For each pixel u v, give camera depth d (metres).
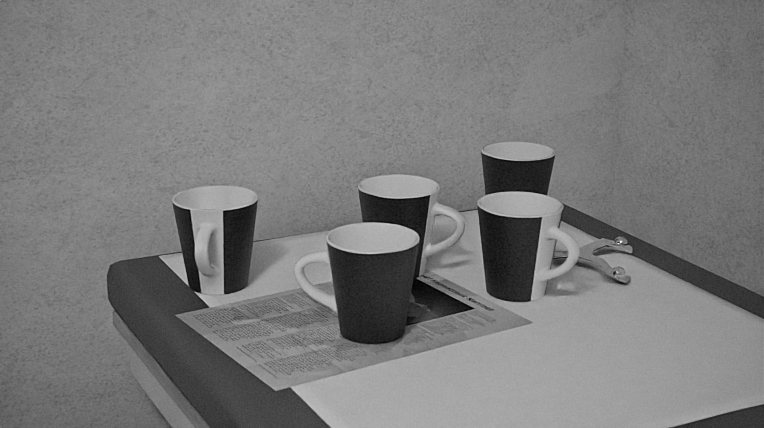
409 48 1.620
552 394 1.128
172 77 1.487
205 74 1.504
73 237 1.485
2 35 1.385
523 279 1.325
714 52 1.612
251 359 1.190
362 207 1.386
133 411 1.583
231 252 1.330
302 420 1.074
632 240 1.541
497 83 1.696
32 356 1.503
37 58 1.409
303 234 1.543
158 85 1.482
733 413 1.097
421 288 1.373
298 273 1.235
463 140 1.696
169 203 1.529
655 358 1.205
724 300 1.353
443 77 1.655
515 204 1.378
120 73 1.457
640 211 1.789
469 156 1.708
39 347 1.504
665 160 1.726
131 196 1.504
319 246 1.503
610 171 1.826
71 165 1.460
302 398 1.114
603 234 1.562
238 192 1.382
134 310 1.355
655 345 1.235
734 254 1.627
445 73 1.655
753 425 1.076
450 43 1.646
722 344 1.240
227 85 1.521
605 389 1.139
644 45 1.734
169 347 1.253
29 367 1.505
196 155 1.527
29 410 1.520
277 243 1.511
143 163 1.500
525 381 1.153
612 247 1.487
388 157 1.650
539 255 1.318
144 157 1.498
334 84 1.586
